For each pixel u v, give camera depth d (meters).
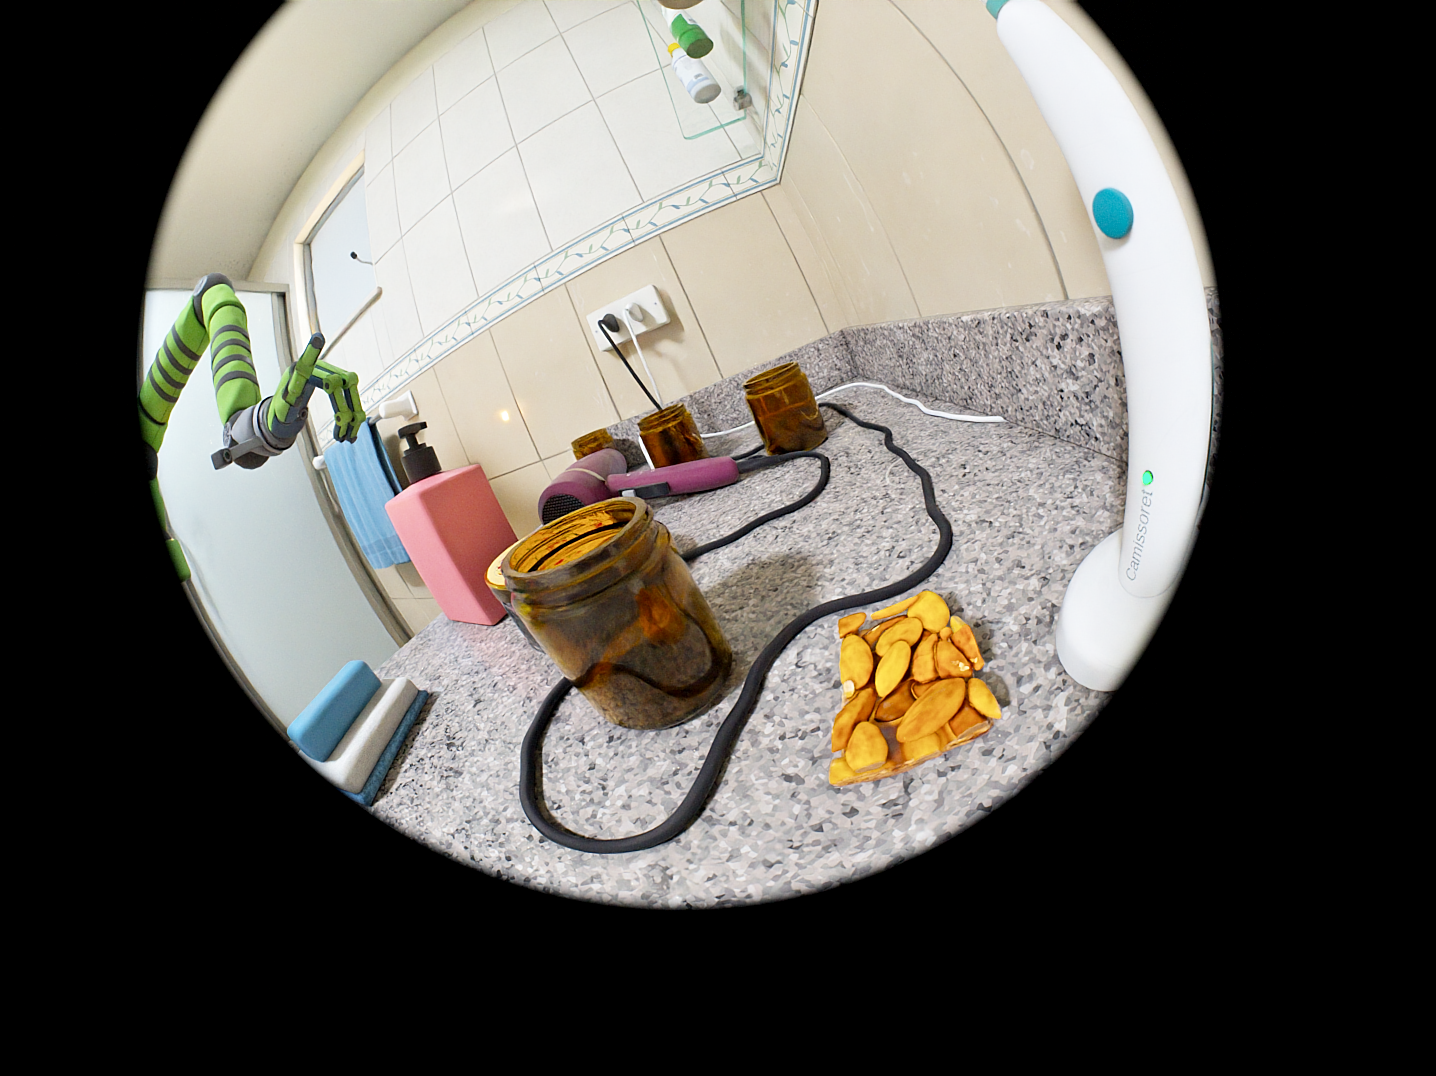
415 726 0.103
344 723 0.070
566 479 0.353
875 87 0.202
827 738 0.072
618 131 0.630
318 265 0.927
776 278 0.610
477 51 0.669
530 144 0.663
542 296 0.682
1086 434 0.114
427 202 0.718
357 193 0.868
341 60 0.553
